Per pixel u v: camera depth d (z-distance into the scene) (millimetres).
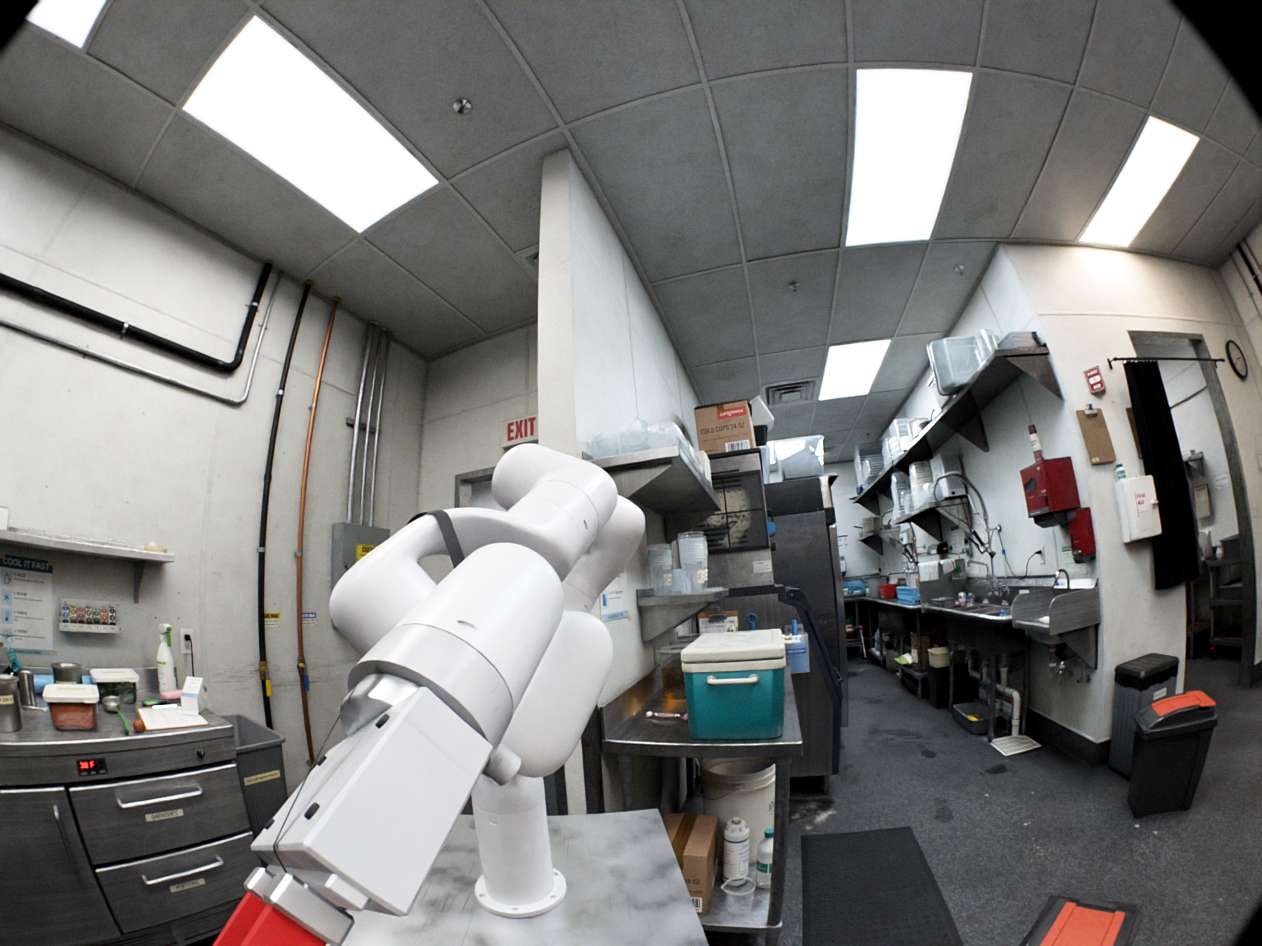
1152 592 1132
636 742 1069
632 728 1189
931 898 912
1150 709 780
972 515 2940
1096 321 1397
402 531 287
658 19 879
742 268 2325
